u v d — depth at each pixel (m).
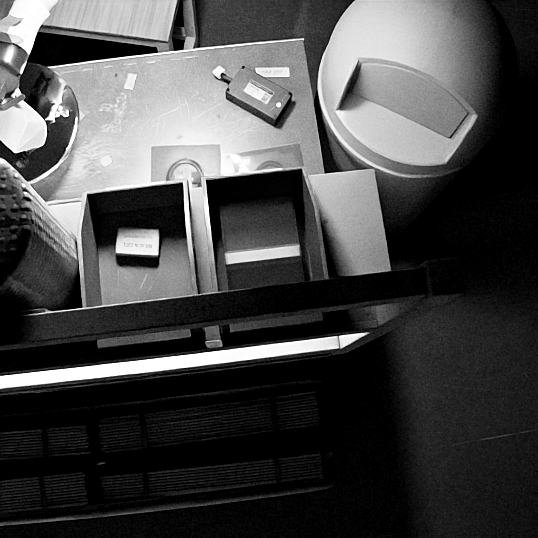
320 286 0.724
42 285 0.775
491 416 2.302
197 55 1.644
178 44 2.513
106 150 1.590
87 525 2.185
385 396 2.302
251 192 1.042
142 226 1.030
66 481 1.745
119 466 2.140
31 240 0.691
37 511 2.186
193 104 1.619
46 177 1.573
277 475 1.766
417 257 2.396
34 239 0.699
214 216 1.037
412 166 1.606
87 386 1.488
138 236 1.014
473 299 2.376
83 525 2.185
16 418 1.825
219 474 1.763
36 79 1.501
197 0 2.551
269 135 1.611
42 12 1.380
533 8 2.607
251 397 2.197
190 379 2.289
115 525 2.189
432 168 1.618
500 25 1.457
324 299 0.722
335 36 1.551
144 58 1.637
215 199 1.041
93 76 1.624
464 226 2.424
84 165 1.581
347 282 0.726
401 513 2.231
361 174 1.065
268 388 1.867
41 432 1.766
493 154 2.480
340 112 1.609
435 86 1.430
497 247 2.414
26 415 1.828
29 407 2.249
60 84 1.501
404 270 0.731
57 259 0.793
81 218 0.929
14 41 1.334
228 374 2.297
